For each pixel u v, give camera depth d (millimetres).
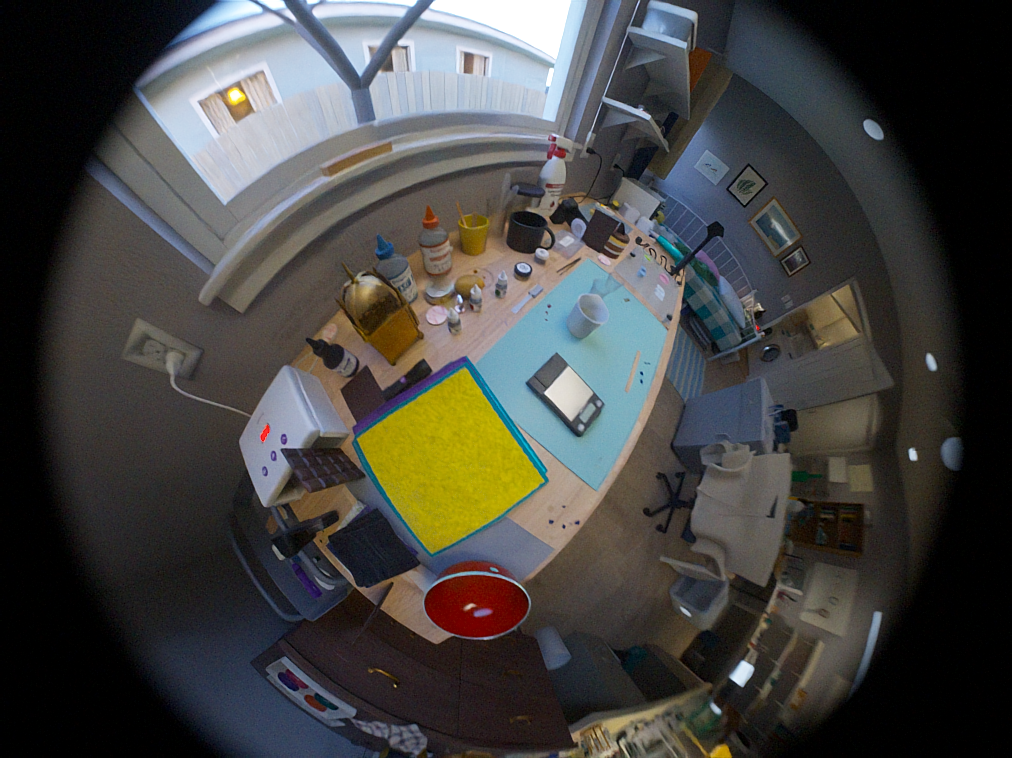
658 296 387
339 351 225
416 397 271
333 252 216
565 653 430
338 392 265
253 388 196
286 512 245
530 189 323
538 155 310
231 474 164
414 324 263
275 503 136
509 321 334
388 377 284
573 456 280
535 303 352
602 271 410
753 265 766
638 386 329
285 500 158
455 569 168
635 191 560
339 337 291
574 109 204
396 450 243
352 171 121
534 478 259
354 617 223
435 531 217
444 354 304
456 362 295
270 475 132
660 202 533
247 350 157
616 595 736
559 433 288
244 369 163
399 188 208
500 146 238
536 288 360
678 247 1143
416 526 215
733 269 1027
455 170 244
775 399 911
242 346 144
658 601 680
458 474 246
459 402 277
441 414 270
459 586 189
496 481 252
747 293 1015
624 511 945
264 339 184
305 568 204
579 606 711
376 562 166
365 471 235
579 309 280
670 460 1071
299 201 98
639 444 1081
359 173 131
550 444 282
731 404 700
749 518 254
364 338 195
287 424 159
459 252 374
